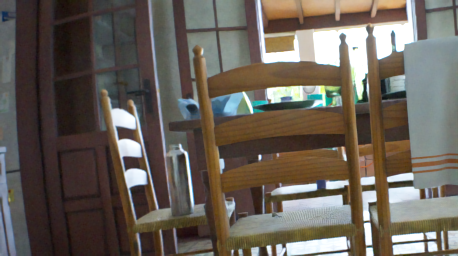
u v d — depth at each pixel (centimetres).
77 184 280.3
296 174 118.6
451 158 113.2
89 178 280.6
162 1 376.7
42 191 282.6
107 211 282.9
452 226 117.4
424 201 148.3
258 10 385.4
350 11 738.7
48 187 283.8
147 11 275.5
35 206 284.3
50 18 269.8
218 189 118.6
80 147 278.4
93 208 282.0
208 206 143.5
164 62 380.9
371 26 108.8
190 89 366.0
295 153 252.4
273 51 748.0
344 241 307.4
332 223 125.5
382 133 113.4
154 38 378.9
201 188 372.7
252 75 114.0
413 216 123.8
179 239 380.5
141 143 200.5
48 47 271.3
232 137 116.6
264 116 115.9
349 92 116.2
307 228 122.8
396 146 257.4
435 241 225.2
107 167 281.3
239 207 380.6
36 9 272.3
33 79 277.4
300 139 143.9
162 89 382.6
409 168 114.7
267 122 116.1
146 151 282.8
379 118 112.4
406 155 114.5
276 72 114.1
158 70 381.2
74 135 277.5
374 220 130.9
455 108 110.6
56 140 276.7
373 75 110.5
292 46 749.8
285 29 742.8
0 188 184.6
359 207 121.7
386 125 113.3
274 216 148.7
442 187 241.6
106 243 285.6
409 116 108.9
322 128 117.5
